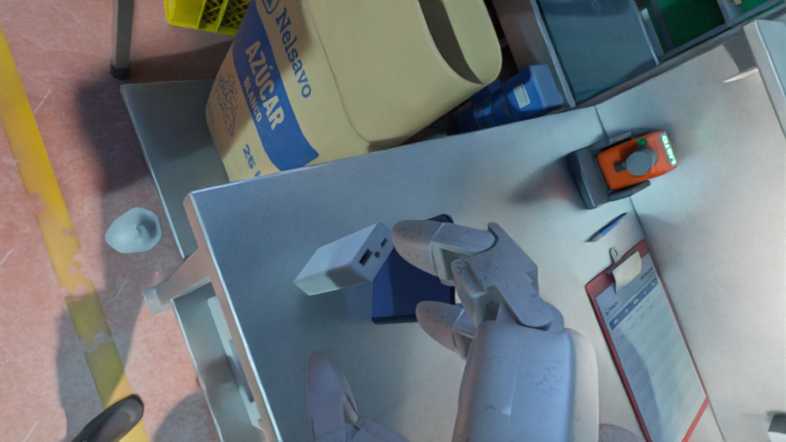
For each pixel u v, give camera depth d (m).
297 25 0.704
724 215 0.668
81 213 0.993
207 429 1.037
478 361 0.126
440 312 0.226
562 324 0.134
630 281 0.695
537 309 0.137
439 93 0.545
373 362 0.400
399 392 0.409
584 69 1.109
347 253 0.309
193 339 0.868
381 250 0.304
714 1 3.123
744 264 0.666
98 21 1.109
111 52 1.110
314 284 0.347
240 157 0.978
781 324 0.650
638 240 0.752
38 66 1.011
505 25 1.102
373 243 0.301
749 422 0.722
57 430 0.884
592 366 0.126
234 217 0.358
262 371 0.342
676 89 0.671
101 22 1.113
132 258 1.030
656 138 0.616
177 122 1.081
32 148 0.968
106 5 1.129
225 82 0.926
